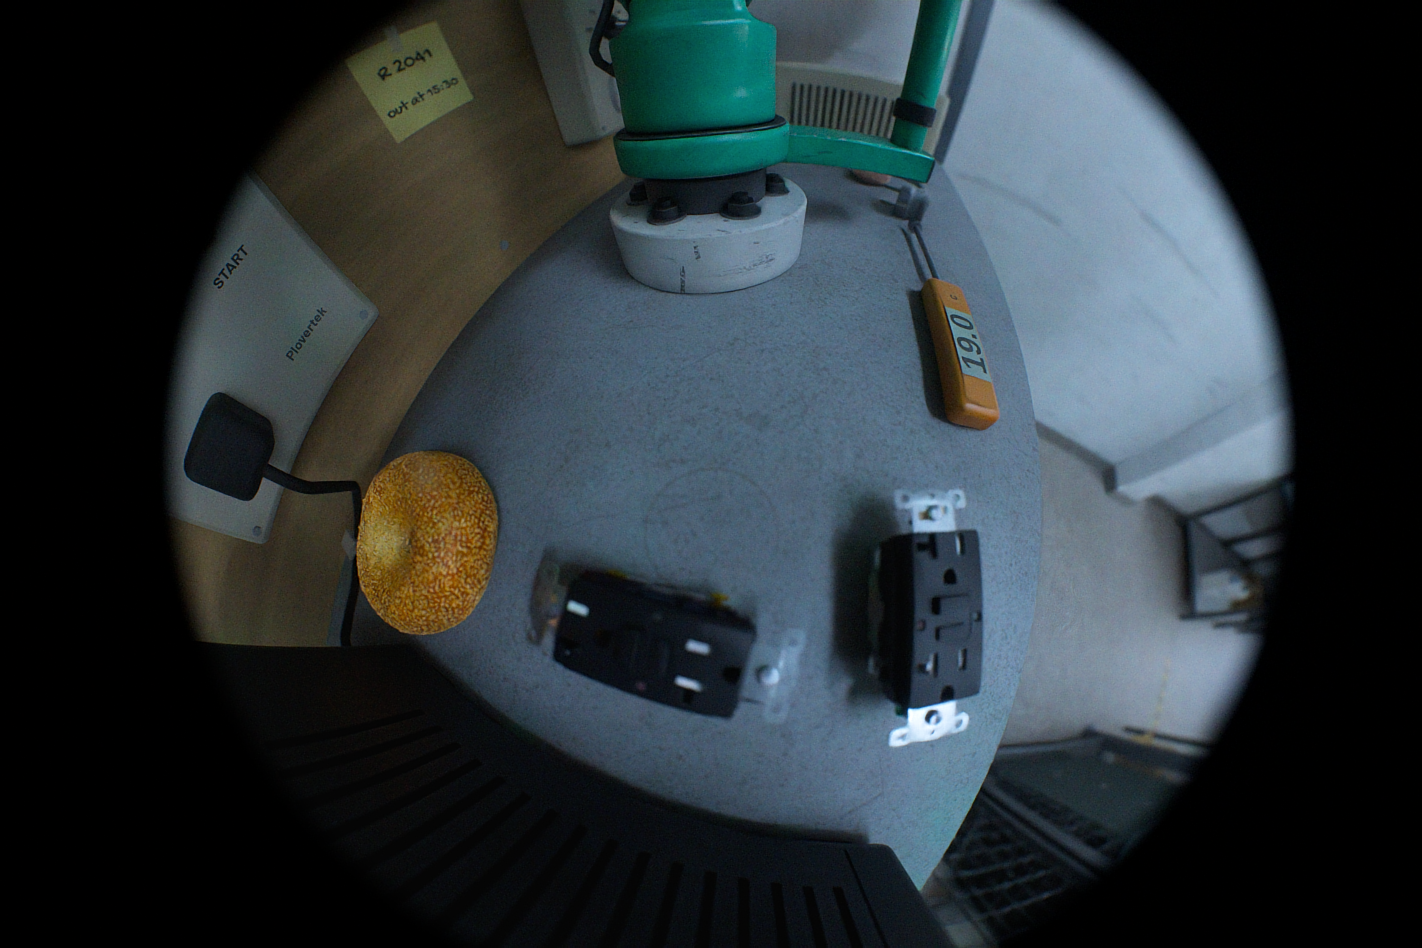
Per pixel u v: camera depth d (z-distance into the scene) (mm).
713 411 159
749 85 87
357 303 87
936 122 218
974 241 235
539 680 111
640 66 73
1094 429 867
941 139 318
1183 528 775
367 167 63
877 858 56
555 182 215
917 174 151
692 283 183
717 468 147
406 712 61
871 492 140
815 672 112
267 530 54
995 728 89
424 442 162
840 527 135
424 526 96
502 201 177
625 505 142
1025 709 669
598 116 168
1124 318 455
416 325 159
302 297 54
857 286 194
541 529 139
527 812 52
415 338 162
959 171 455
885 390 161
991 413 133
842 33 256
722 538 135
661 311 189
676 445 153
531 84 120
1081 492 978
